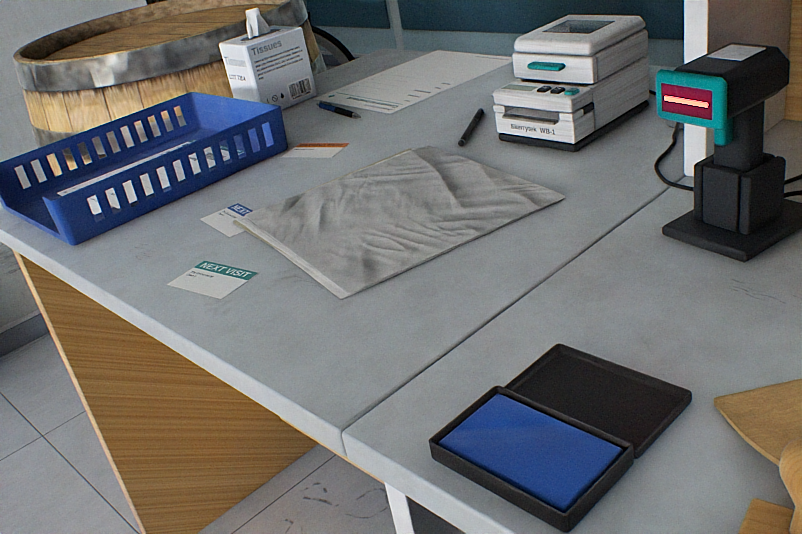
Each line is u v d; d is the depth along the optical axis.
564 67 0.939
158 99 1.423
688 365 0.561
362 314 0.702
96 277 0.871
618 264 0.700
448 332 0.652
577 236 0.759
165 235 0.942
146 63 1.397
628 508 0.458
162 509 1.475
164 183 1.090
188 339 0.718
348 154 1.082
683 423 0.511
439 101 1.223
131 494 1.420
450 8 3.904
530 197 0.845
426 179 0.940
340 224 0.871
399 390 0.595
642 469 0.482
